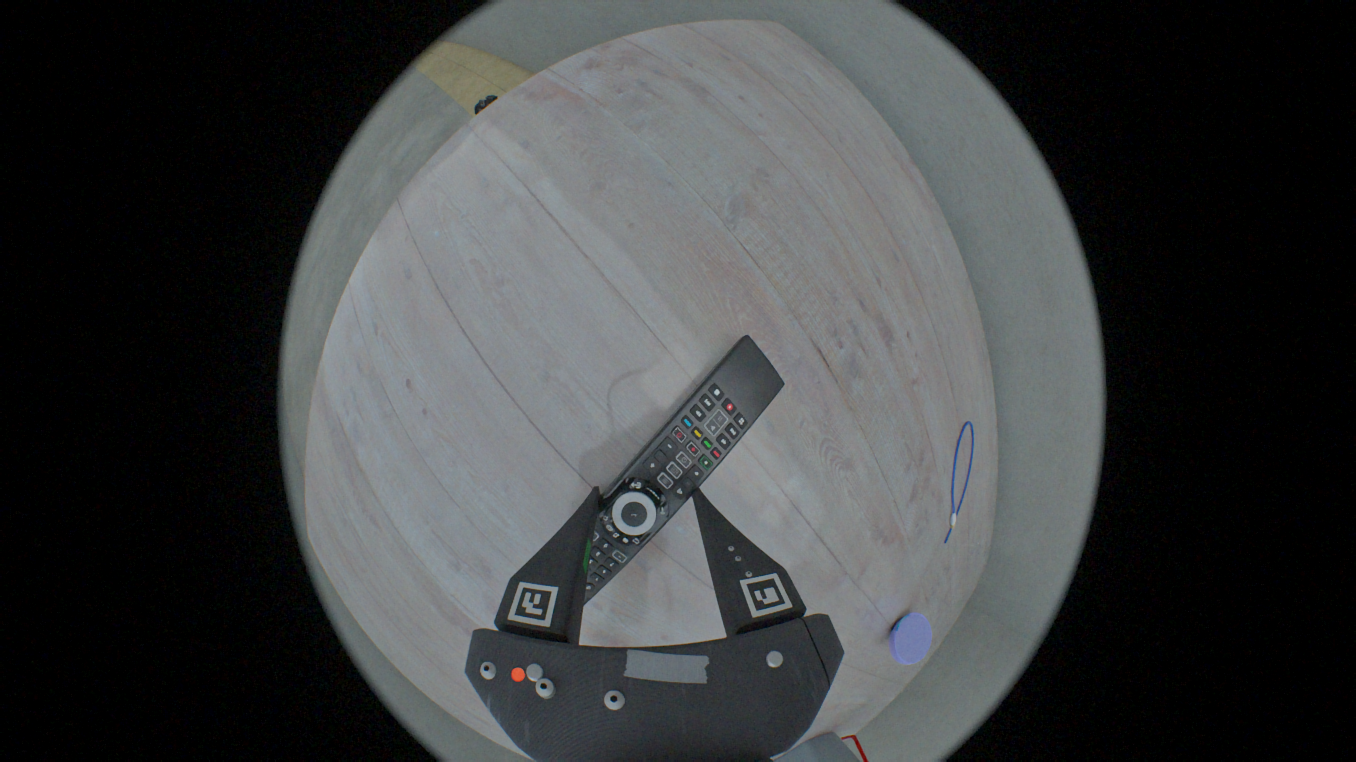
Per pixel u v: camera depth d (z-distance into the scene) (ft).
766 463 0.670
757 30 0.554
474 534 0.503
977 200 0.662
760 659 0.199
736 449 0.647
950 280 0.887
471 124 0.382
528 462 0.534
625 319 0.564
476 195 0.438
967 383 0.973
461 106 1.772
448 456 0.479
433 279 0.433
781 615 0.270
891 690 1.412
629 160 0.529
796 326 0.663
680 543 0.632
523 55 1.638
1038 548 0.903
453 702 0.432
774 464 0.676
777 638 0.220
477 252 0.462
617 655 0.196
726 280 0.610
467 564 0.497
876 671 1.096
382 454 0.410
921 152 0.782
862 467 0.763
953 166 0.661
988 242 0.759
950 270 0.888
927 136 0.666
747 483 0.661
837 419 0.718
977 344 1.010
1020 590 1.231
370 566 0.364
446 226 0.425
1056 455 0.661
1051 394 0.654
